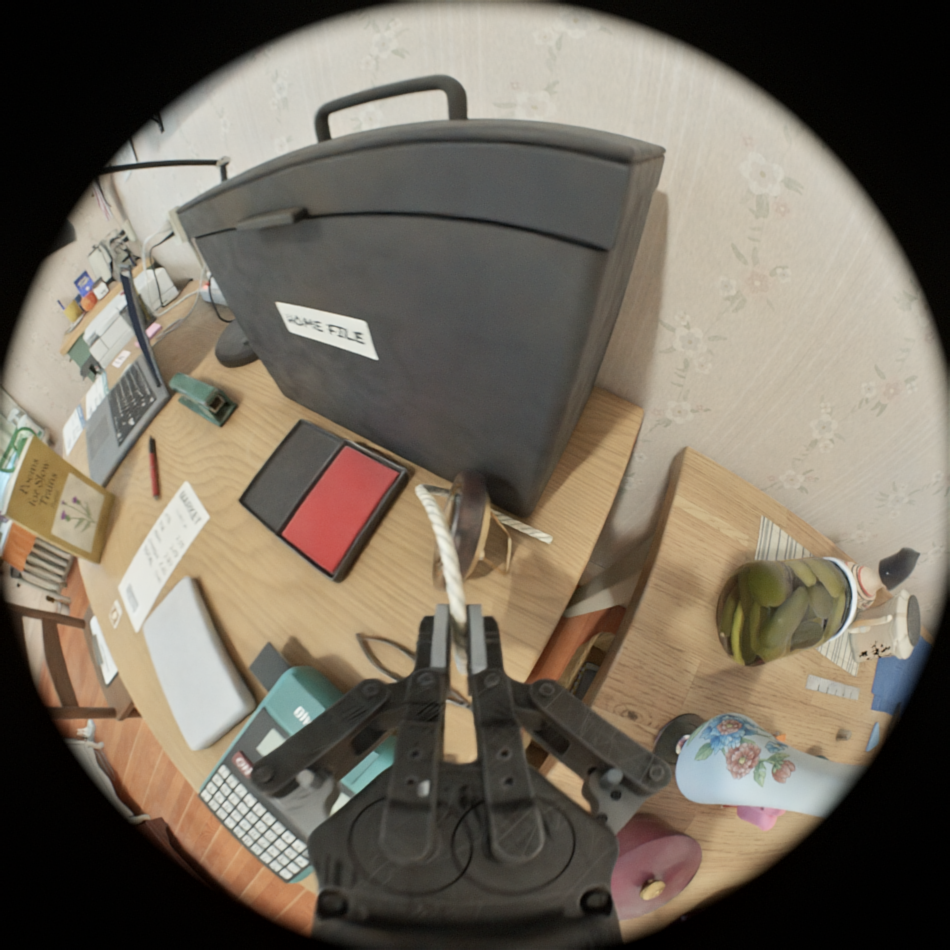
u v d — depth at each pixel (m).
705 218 0.153
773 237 0.126
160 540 0.257
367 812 0.053
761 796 0.069
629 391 0.345
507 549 0.254
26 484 0.120
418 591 0.241
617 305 0.187
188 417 0.339
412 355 0.161
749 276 0.166
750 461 0.303
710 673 0.208
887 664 0.145
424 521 0.267
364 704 0.087
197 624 0.204
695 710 0.194
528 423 0.160
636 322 0.271
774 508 0.275
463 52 0.101
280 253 0.132
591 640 0.732
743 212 0.128
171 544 0.255
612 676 0.218
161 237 0.531
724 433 0.303
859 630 0.172
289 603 0.235
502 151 0.058
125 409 0.347
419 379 0.176
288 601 0.236
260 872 0.395
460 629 0.134
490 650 0.119
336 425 0.315
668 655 0.221
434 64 0.116
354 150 0.069
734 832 0.115
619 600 0.538
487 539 0.259
